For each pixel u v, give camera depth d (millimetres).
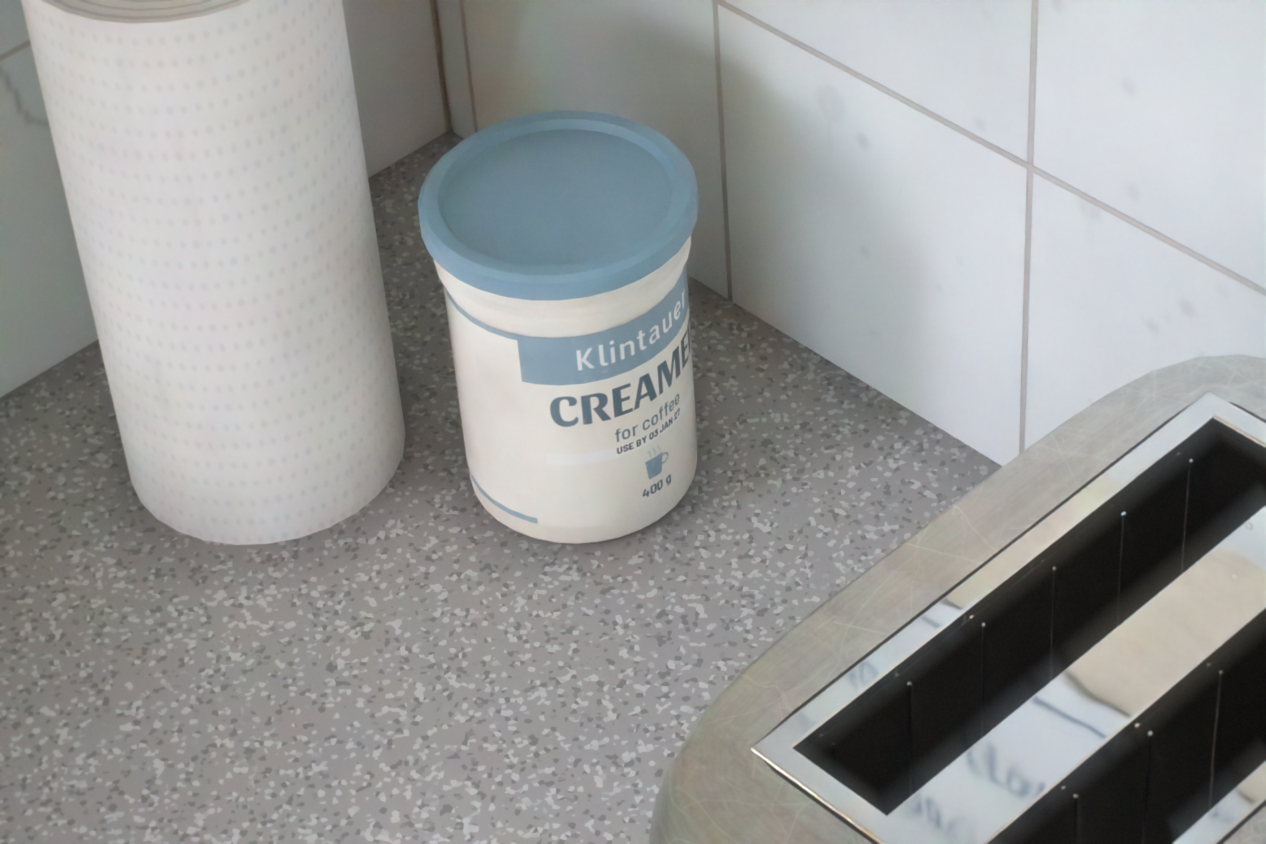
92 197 1030
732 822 756
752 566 1094
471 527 1118
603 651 1067
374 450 1122
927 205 1081
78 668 1076
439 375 1182
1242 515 867
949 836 747
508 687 1057
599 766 1028
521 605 1087
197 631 1086
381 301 1104
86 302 1197
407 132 1283
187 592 1101
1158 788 803
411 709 1052
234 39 980
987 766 763
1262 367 870
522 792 1021
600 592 1089
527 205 1050
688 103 1159
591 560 1101
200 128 996
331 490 1113
